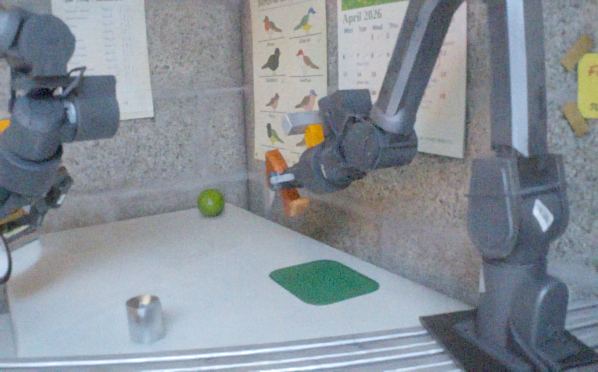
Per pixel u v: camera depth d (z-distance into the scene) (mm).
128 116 1156
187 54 1207
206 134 1270
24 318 662
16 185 539
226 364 477
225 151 1306
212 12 1220
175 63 1196
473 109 712
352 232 1004
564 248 615
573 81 572
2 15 456
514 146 427
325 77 997
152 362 488
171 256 904
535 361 409
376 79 872
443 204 789
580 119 569
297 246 936
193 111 1243
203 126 1262
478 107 704
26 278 808
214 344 595
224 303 707
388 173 889
